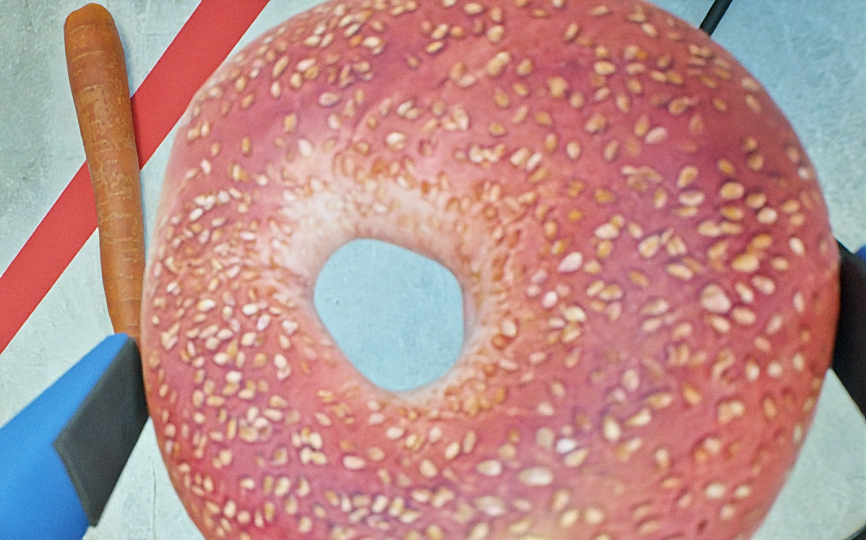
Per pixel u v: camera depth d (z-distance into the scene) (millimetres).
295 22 102
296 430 90
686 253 75
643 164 78
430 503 81
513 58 86
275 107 99
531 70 85
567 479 76
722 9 251
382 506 83
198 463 95
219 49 328
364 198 98
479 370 85
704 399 73
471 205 90
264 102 100
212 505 95
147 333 105
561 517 76
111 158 327
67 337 369
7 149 374
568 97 82
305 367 93
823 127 250
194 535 351
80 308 365
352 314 315
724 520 75
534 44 85
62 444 89
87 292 363
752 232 73
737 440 73
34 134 367
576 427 76
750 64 256
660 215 76
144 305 107
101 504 97
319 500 86
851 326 77
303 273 104
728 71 80
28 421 93
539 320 81
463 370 87
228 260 99
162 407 100
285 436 90
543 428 78
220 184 101
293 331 95
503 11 88
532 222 84
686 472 73
